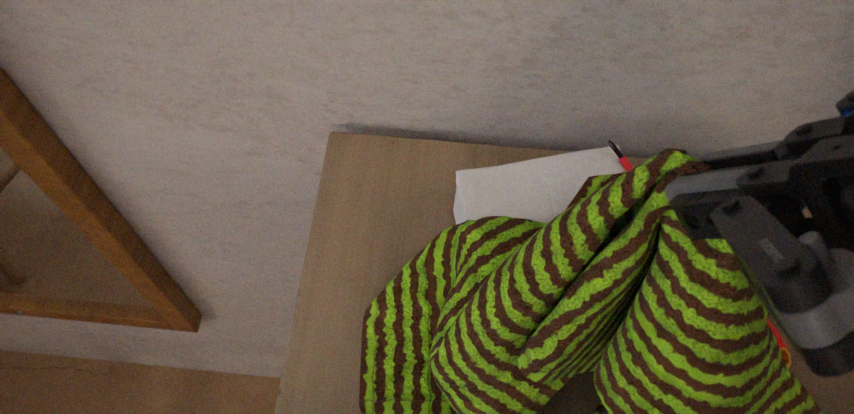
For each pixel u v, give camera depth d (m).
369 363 0.433
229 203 0.661
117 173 0.631
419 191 0.492
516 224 0.404
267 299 0.880
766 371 0.324
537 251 0.310
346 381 0.431
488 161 0.503
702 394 0.288
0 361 1.232
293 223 0.684
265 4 0.426
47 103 0.544
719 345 0.274
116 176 0.637
